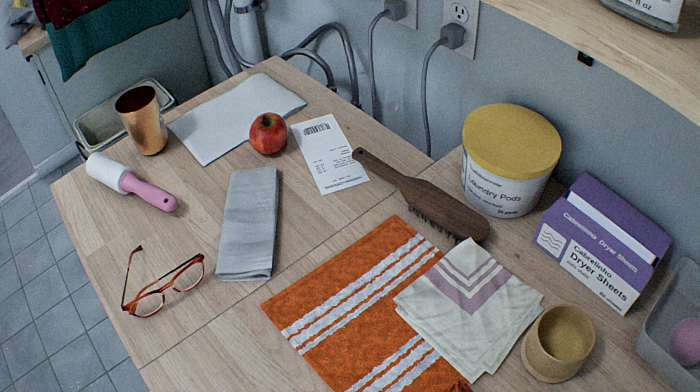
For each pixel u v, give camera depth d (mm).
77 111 1557
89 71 1504
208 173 817
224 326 631
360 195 762
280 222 739
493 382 553
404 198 718
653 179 589
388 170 744
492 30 700
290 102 907
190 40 1718
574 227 619
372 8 898
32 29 1361
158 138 832
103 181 788
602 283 595
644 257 572
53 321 1660
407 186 721
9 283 1784
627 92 558
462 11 720
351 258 684
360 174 789
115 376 1512
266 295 659
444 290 634
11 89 1832
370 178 784
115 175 768
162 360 601
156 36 1610
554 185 748
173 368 593
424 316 613
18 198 2122
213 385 576
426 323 606
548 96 682
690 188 537
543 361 513
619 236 597
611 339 567
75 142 1520
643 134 569
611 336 570
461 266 656
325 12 1028
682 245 589
